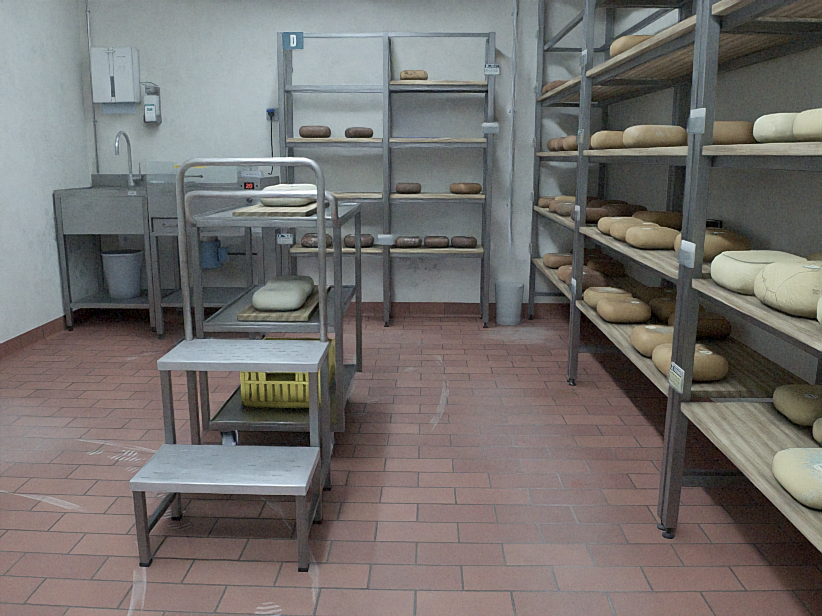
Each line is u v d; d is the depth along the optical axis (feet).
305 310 8.249
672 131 7.817
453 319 15.568
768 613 5.420
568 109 14.837
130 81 14.525
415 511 7.103
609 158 9.180
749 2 5.058
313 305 8.528
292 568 6.086
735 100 8.699
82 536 6.540
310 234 14.932
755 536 6.571
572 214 11.197
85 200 13.805
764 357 7.636
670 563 6.149
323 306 7.116
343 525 6.822
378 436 9.027
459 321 15.380
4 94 12.102
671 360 6.450
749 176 8.328
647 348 7.529
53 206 13.882
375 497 7.396
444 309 15.795
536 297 15.692
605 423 9.474
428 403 10.249
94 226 13.908
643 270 12.502
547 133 14.951
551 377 11.473
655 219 9.675
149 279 14.091
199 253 7.696
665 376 6.971
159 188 13.146
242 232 13.285
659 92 11.621
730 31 5.770
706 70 5.679
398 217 15.403
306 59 14.761
